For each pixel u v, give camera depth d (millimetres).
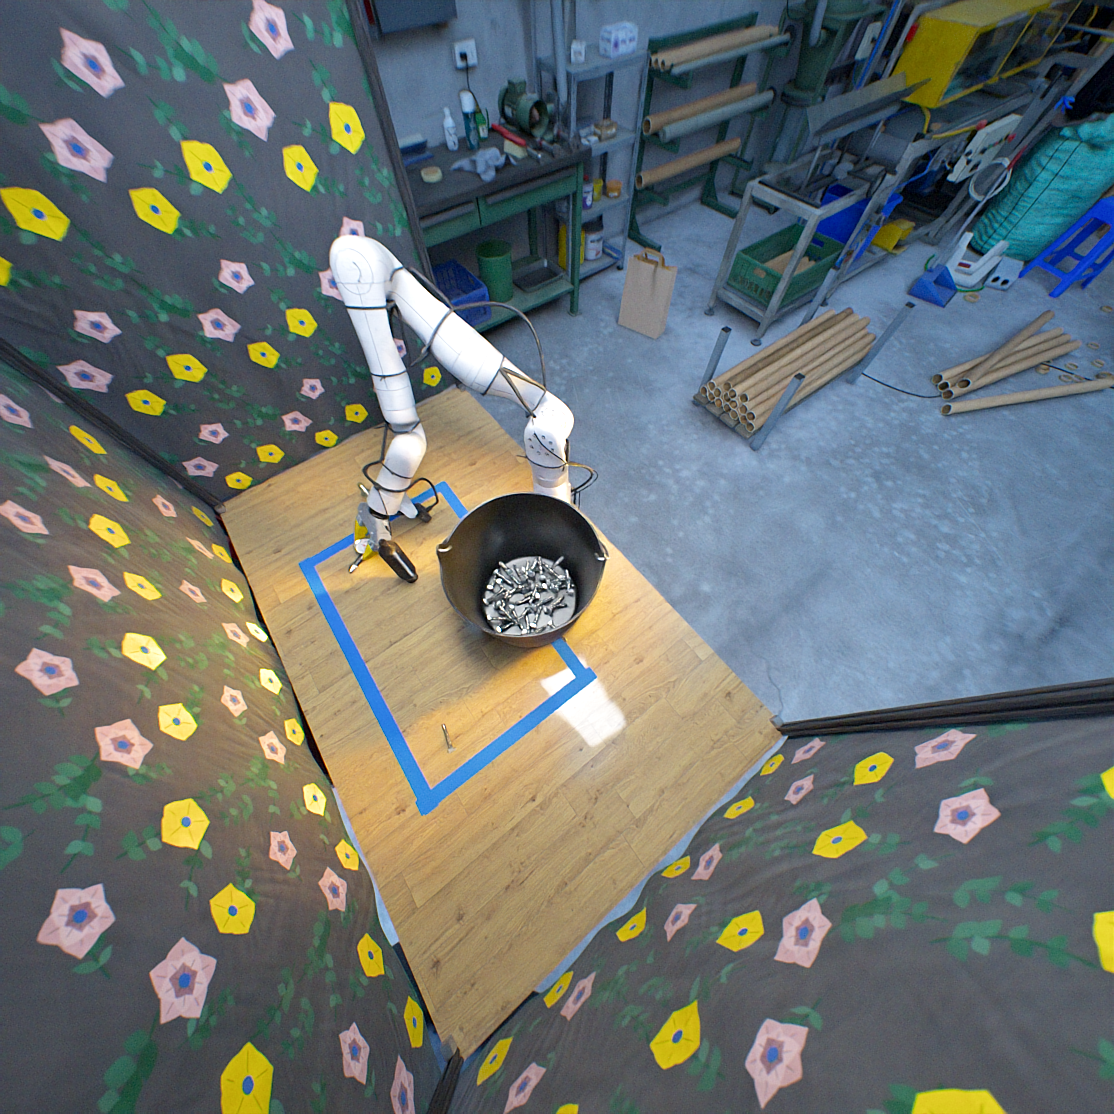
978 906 285
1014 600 1755
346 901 629
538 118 2013
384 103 737
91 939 339
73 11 524
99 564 604
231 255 779
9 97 539
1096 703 333
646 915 626
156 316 776
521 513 876
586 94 2429
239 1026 399
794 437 2221
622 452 2200
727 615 1755
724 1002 367
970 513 1966
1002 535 1906
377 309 653
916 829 388
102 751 442
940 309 2721
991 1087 208
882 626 1716
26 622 448
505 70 2126
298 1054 433
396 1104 503
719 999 375
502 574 989
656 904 617
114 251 686
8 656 411
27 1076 263
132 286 729
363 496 1097
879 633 1702
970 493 2021
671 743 810
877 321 2677
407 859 731
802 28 2949
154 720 526
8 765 359
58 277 670
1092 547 1865
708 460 2160
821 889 400
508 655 900
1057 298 2746
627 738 816
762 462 2145
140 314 762
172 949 383
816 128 1834
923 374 2430
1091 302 2717
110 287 715
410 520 1076
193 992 373
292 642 926
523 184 1964
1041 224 2708
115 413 849
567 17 2050
